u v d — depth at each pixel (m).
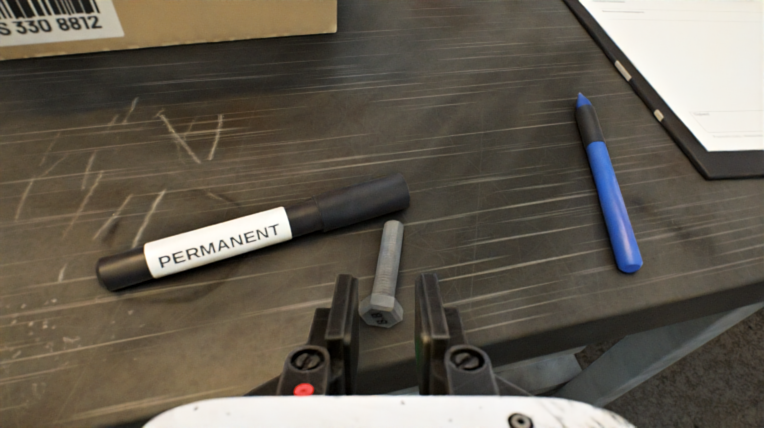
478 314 0.198
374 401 0.087
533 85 0.312
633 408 0.975
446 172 0.251
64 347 0.174
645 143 0.282
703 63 0.341
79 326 0.180
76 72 0.281
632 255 0.212
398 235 0.210
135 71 0.286
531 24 0.366
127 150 0.242
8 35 0.272
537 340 0.204
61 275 0.193
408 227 0.225
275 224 0.201
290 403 0.087
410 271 0.209
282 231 0.202
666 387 1.010
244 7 0.300
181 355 0.176
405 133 0.269
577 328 0.205
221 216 0.220
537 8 0.385
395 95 0.292
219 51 0.307
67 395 0.163
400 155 0.257
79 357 0.172
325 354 0.123
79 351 0.174
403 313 0.195
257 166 0.243
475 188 0.246
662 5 0.399
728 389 1.018
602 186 0.244
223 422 0.083
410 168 0.251
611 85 0.320
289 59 0.307
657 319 0.229
